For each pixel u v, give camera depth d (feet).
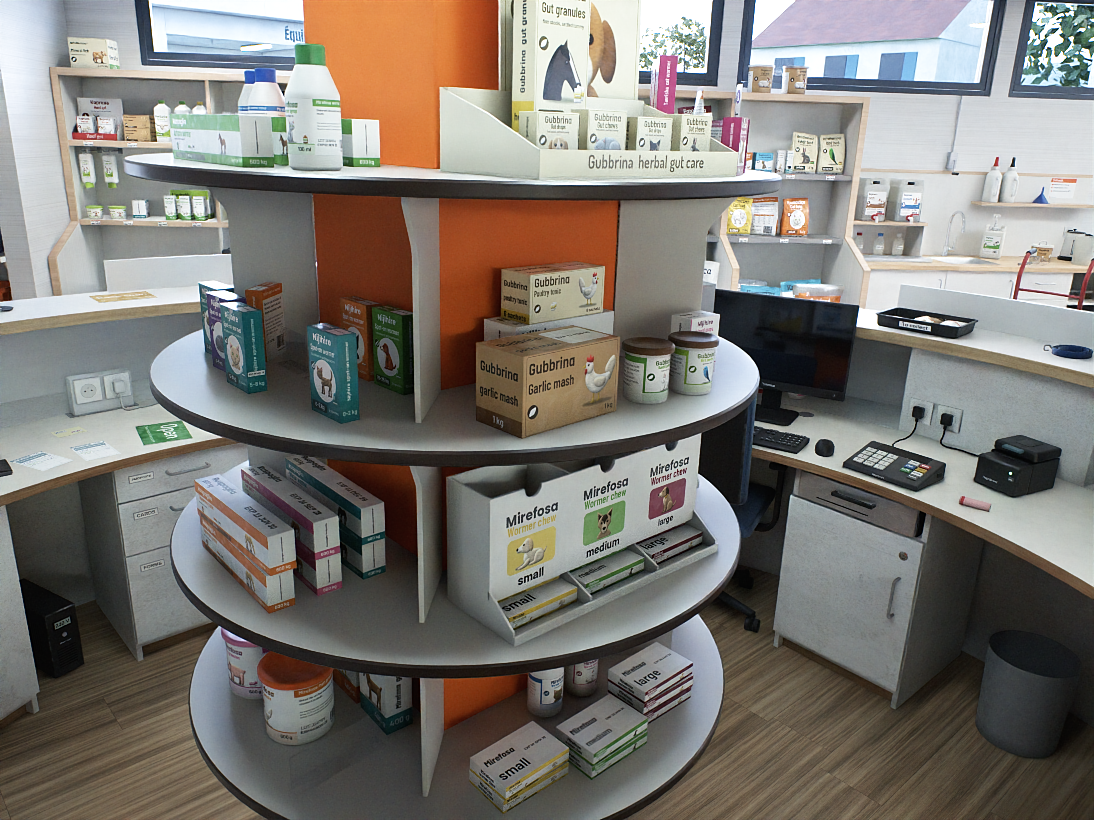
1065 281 20.505
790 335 10.063
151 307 9.899
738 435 8.990
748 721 8.650
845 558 8.939
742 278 21.855
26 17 17.136
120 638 9.709
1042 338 9.518
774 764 8.065
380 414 3.665
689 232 4.533
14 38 16.688
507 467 4.096
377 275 4.246
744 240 20.461
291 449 3.355
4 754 7.888
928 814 7.520
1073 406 8.528
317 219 4.608
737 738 8.400
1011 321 9.747
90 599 10.435
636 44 4.024
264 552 3.836
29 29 17.253
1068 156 21.623
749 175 4.058
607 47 3.908
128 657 9.370
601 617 3.960
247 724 4.639
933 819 7.466
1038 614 9.133
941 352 9.353
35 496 9.670
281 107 4.588
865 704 8.969
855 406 10.911
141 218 19.584
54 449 8.671
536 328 3.896
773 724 8.617
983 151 21.401
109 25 18.888
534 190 3.003
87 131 18.679
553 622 3.844
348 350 3.468
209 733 4.561
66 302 9.909
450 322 3.972
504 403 3.458
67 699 8.661
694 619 5.786
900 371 10.850
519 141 3.100
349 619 3.880
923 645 8.978
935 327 9.542
